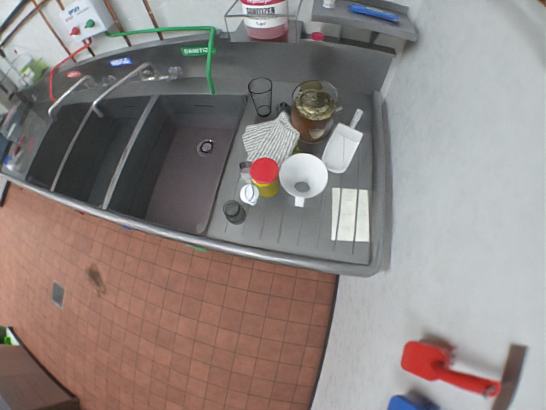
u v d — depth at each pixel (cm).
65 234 173.5
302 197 65.0
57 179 88.0
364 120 86.7
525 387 7.5
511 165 21.6
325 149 79.0
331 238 71.0
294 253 70.2
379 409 39.3
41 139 106.4
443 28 37.7
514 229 19.9
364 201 74.5
